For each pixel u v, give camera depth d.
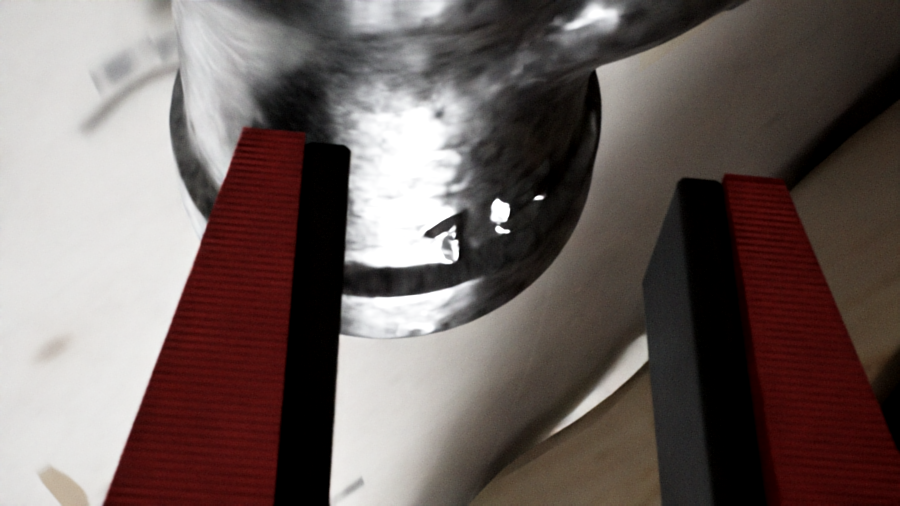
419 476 0.224
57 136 0.124
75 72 0.120
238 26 0.087
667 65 0.181
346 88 0.091
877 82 0.226
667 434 0.070
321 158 0.070
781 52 0.198
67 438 0.157
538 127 0.102
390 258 0.109
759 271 0.068
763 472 0.063
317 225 0.068
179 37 0.103
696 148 0.203
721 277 0.069
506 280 0.114
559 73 0.096
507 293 0.116
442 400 0.209
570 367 0.230
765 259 0.069
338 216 0.068
